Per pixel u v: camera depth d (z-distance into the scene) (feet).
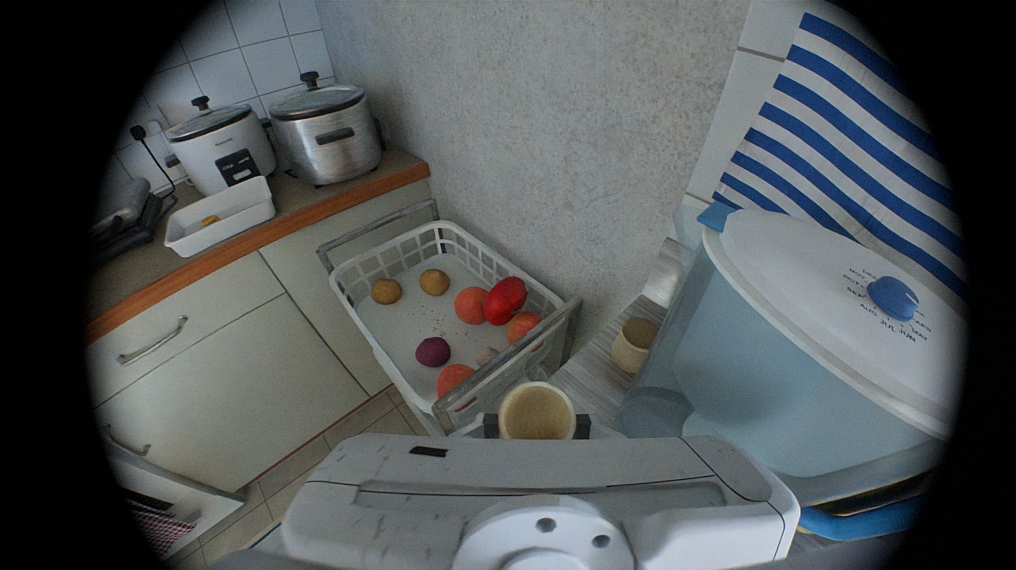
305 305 2.450
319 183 2.110
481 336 2.165
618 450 0.452
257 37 2.259
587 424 0.597
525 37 1.229
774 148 0.697
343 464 0.396
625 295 1.674
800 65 0.549
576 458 0.435
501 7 1.212
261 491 3.195
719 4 0.707
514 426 0.636
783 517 0.263
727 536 0.256
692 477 0.380
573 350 2.389
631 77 1.030
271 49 2.410
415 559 0.264
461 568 0.291
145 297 1.454
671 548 0.257
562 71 1.211
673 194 1.174
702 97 0.902
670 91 0.964
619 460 0.427
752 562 0.261
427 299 2.388
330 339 2.830
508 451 0.452
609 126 1.210
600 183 1.404
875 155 0.517
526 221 1.967
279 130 1.826
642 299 1.464
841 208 0.633
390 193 2.465
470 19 1.368
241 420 2.506
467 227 2.594
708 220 0.479
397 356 2.033
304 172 2.036
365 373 3.436
